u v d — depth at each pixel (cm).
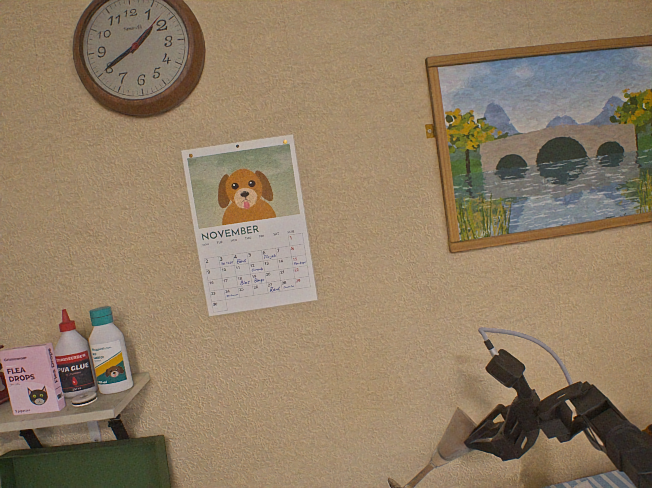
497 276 97.1
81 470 91.2
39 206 90.7
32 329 92.6
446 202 93.4
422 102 93.2
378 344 96.9
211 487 97.6
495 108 93.3
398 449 99.2
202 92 90.7
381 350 97.1
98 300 92.9
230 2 89.5
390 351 97.2
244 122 91.6
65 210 91.0
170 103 87.7
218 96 90.9
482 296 97.3
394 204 94.6
